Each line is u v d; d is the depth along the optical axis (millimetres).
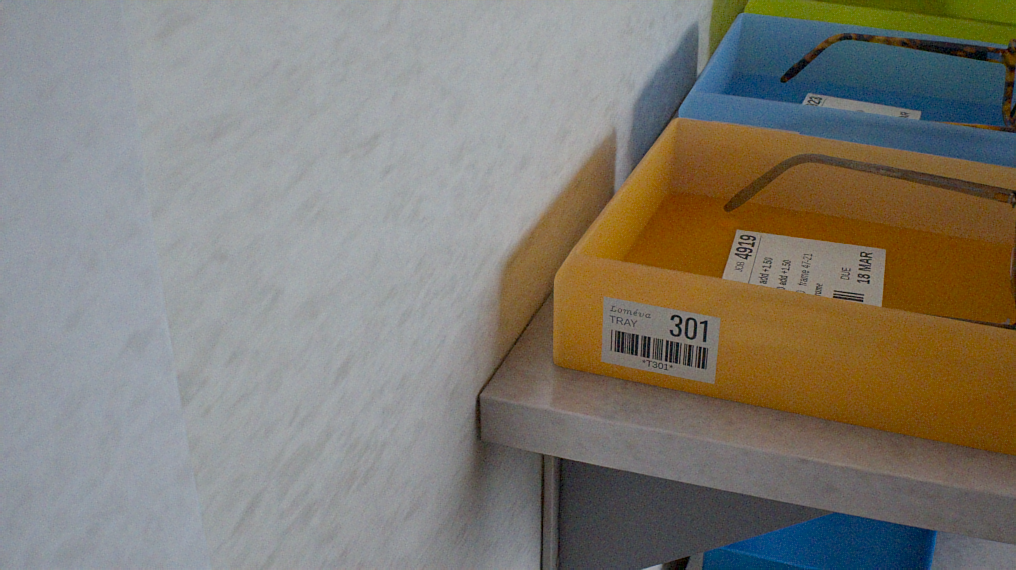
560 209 543
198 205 270
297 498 341
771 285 533
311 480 348
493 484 515
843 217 592
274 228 305
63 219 196
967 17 904
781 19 753
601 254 515
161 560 240
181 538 246
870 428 451
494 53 433
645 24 639
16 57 178
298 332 326
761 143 588
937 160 558
